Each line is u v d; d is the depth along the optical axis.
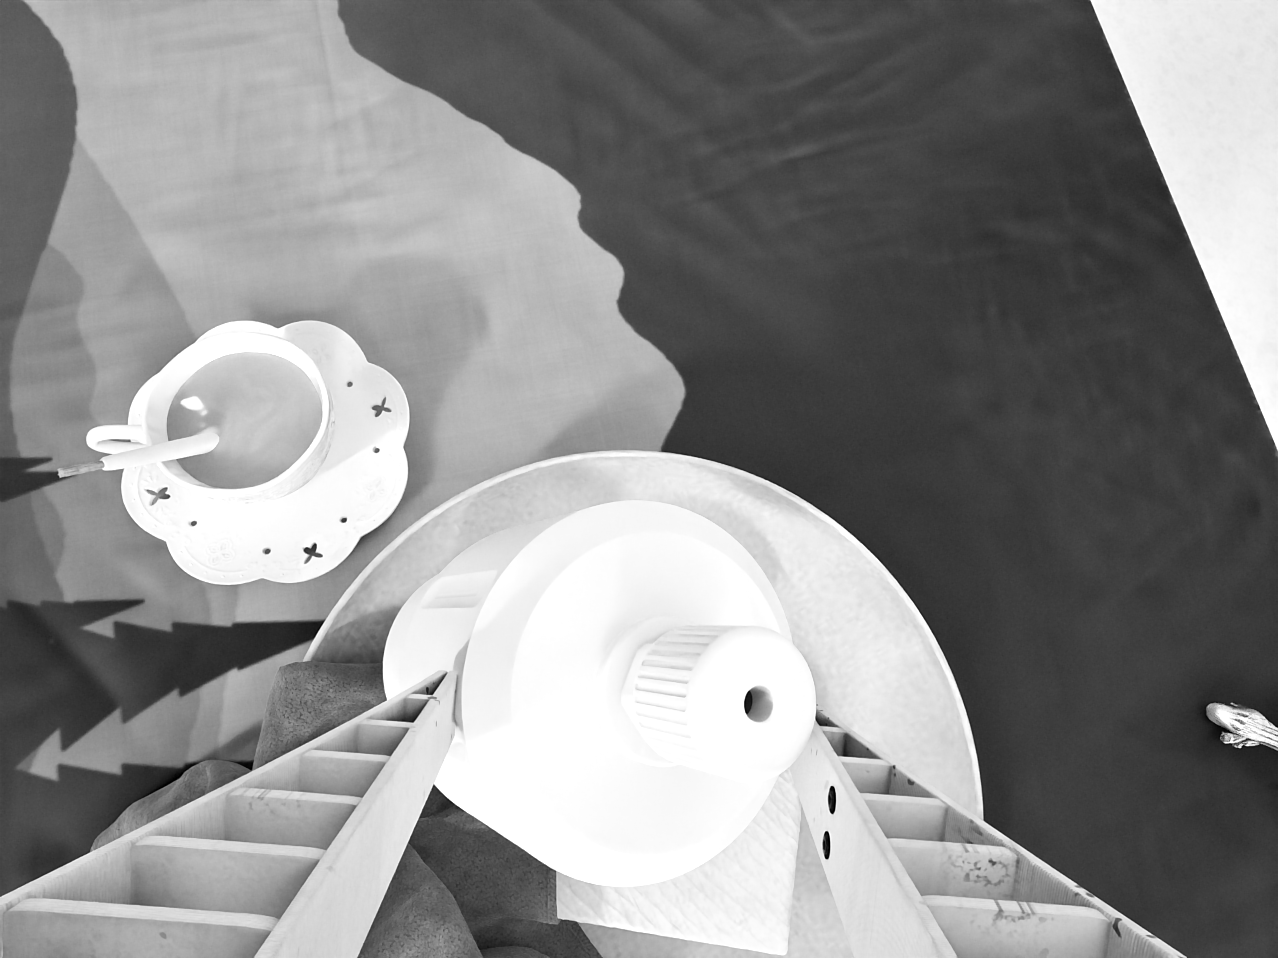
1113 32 0.586
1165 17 0.592
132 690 0.434
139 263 0.490
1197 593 0.490
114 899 0.103
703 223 0.524
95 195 0.498
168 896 0.105
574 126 0.534
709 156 0.536
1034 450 0.504
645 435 0.488
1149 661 0.478
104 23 0.526
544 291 0.505
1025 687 0.469
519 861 0.373
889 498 0.490
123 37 0.525
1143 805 0.459
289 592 0.451
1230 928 0.447
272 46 0.531
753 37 0.561
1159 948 0.100
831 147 0.545
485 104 0.533
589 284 0.508
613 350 0.499
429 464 0.474
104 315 0.481
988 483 0.497
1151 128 0.569
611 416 0.489
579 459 0.400
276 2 0.539
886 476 0.493
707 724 0.149
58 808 0.418
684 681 0.153
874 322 0.517
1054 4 0.587
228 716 0.434
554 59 0.545
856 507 0.487
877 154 0.546
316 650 0.371
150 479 0.450
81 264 0.487
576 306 0.504
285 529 0.453
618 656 0.178
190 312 0.485
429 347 0.491
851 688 0.418
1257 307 0.541
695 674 0.151
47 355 0.472
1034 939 0.106
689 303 0.510
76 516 0.452
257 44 0.531
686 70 0.550
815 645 0.423
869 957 0.119
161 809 0.381
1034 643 0.476
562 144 0.530
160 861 0.105
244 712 0.435
